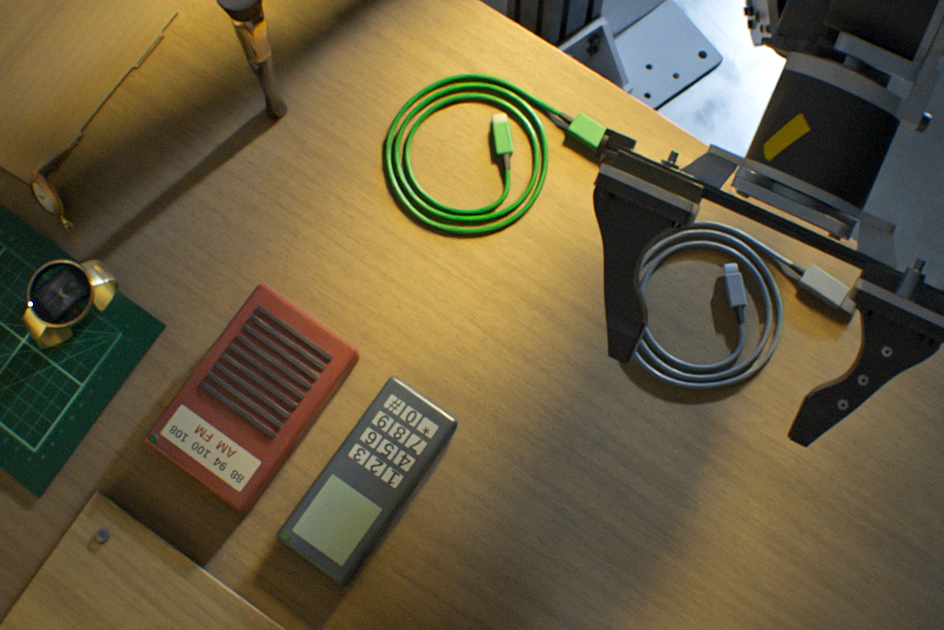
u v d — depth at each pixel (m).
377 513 0.819
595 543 0.831
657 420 0.850
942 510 0.835
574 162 0.892
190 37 0.915
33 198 0.886
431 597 0.823
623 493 0.838
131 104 0.903
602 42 1.267
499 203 0.882
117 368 0.855
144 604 0.809
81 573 0.813
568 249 0.877
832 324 0.865
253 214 0.883
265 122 0.899
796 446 0.846
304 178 0.889
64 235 0.880
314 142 0.896
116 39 0.912
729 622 0.818
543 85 0.906
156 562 0.815
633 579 0.825
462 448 0.845
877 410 0.851
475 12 0.919
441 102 0.899
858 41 0.579
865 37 0.578
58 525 0.832
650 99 1.300
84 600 0.809
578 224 0.882
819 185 0.567
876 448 0.845
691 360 0.859
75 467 0.842
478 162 0.892
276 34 0.915
